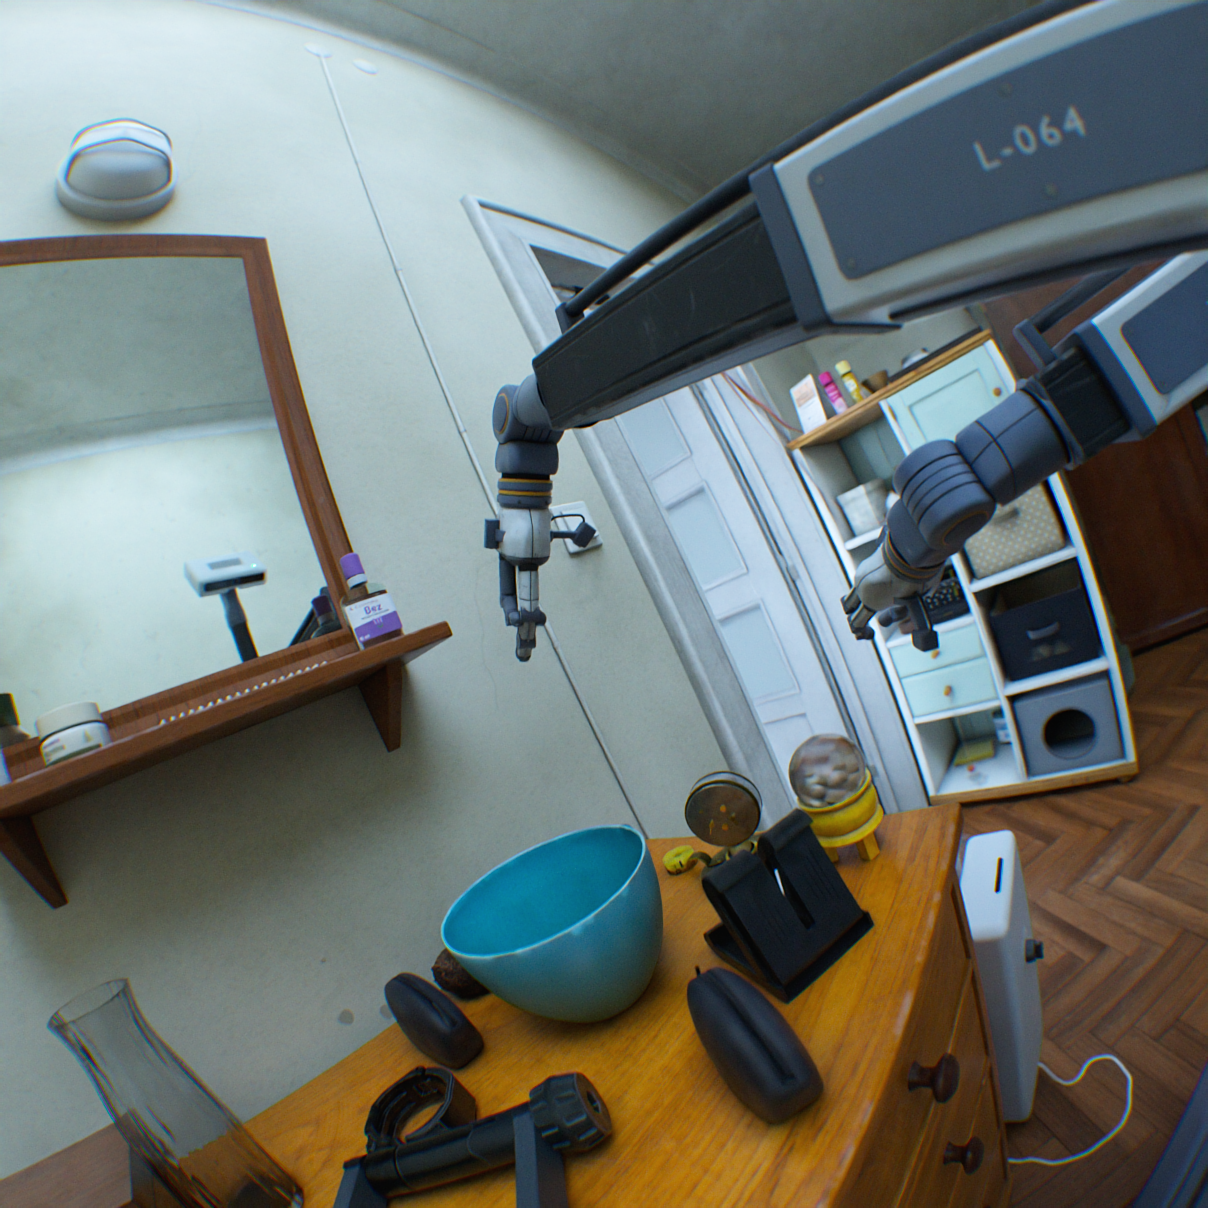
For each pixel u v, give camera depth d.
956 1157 0.241
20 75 0.289
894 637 1.666
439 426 0.770
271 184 0.659
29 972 0.213
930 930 0.284
